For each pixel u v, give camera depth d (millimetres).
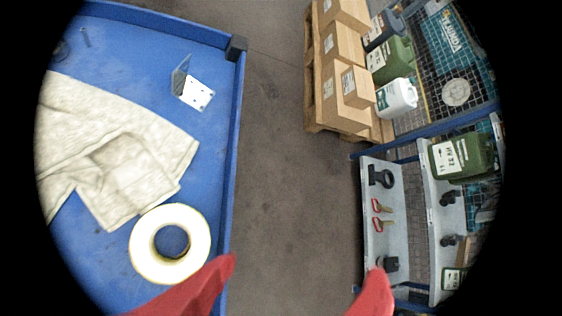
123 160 220
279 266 1090
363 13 1470
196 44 322
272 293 1032
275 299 1029
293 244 1159
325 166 1414
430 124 1435
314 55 1473
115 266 202
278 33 1584
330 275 1202
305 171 1332
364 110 1299
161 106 273
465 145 860
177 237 239
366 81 1208
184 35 309
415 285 1223
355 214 1413
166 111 274
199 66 314
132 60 271
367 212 1293
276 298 1032
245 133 1223
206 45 330
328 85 1322
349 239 1334
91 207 205
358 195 1472
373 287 72
